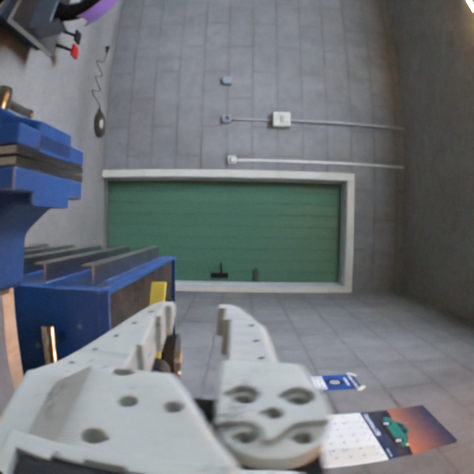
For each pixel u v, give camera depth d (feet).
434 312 8.155
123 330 0.381
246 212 11.537
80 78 8.616
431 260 9.258
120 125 10.909
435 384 4.177
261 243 11.569
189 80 10.882
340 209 11.554
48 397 0.235
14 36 5.052
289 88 10.912
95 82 9.679
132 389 0.224
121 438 0.184
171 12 10.796
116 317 2.219
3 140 0.847
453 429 2.949
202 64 10.868
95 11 4.739
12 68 5.373
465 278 7.515
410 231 10.641
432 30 8.022
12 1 4.046
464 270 7.579
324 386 4.420
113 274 2.512
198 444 0.187
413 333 6.567
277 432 0.200
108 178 11.146
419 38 8.945
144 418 0.201
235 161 10.889
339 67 10.898
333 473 2.581
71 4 4.742
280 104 10.926
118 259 2.624
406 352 5.534
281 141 10.962
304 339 6.446
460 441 2.658
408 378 4.487
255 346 0.372
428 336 6.304
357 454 2.835
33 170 0.967
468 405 3.398
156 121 10.915
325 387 4.388
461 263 7.727
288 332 6.891
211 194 11.512
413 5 8.730
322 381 4.580
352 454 2.845
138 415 0.203
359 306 9.102
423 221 9.780
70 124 8.396
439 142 8.684
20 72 5.707
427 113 9.213
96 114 9.954
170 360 3.462
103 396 0.214
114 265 2.534
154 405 0.213
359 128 10.964
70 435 0.178
